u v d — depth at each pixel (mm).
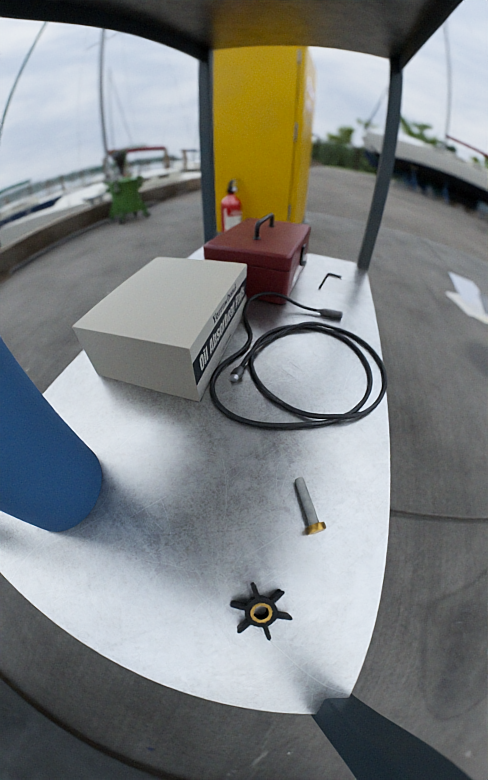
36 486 143
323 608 155
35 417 147
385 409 304
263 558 190
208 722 117
